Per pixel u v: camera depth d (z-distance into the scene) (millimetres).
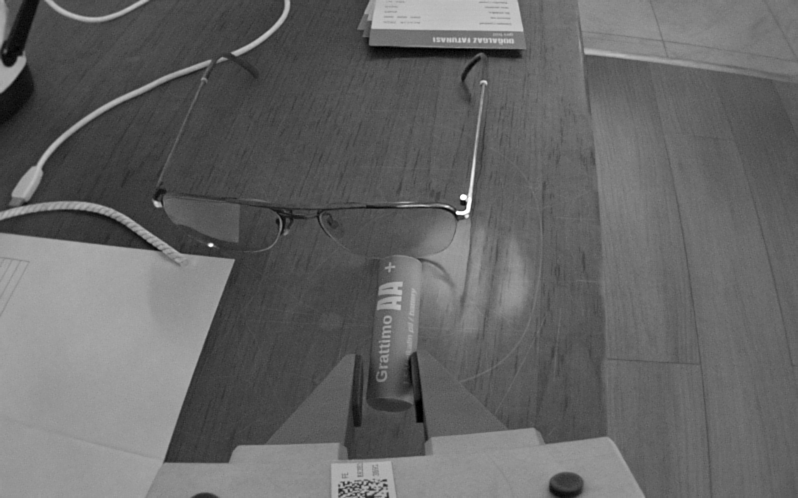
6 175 369
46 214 344
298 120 386
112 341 285
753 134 1532
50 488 236
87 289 305
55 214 343
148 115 398
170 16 484
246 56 436
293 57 431
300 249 320
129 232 331
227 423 259
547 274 304
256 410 263
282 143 372
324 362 278
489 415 157
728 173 1439
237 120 389
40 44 476
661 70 1715
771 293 1207
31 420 257
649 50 1782
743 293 1212
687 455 1000
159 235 329
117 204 346
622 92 1647
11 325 291
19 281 310
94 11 504
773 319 1165
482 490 112
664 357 1130
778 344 1127
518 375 270
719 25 1890
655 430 1036
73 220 339
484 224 326
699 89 1657
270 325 291
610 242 1314
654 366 1119
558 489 107
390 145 367
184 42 455
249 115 391
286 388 270
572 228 322
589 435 250
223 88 412
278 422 259
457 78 408
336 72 417
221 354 281
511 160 356
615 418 1058
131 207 344
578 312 289
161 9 493
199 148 373
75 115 404
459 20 442
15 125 403
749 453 989
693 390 1080
